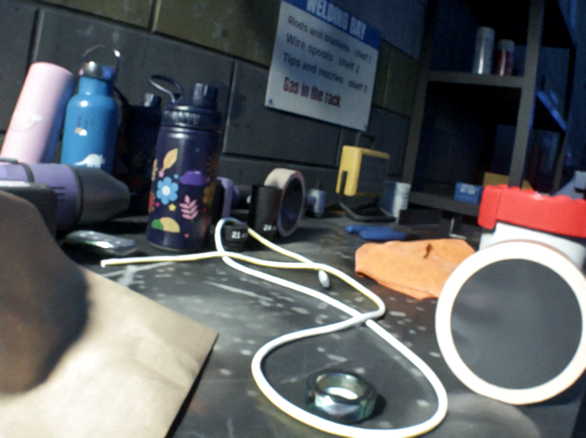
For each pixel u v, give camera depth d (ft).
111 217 1.715
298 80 3.378
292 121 3.451
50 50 2.009
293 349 0.964
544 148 10.762
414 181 5.262
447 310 0.886
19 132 1.730
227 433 0.632
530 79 4.002
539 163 9.077
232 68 2.920
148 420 0.592
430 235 3.089
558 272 0.763
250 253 1.782
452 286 0.879
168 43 2.504
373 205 3.730
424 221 3.569
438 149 5.618
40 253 0.852
